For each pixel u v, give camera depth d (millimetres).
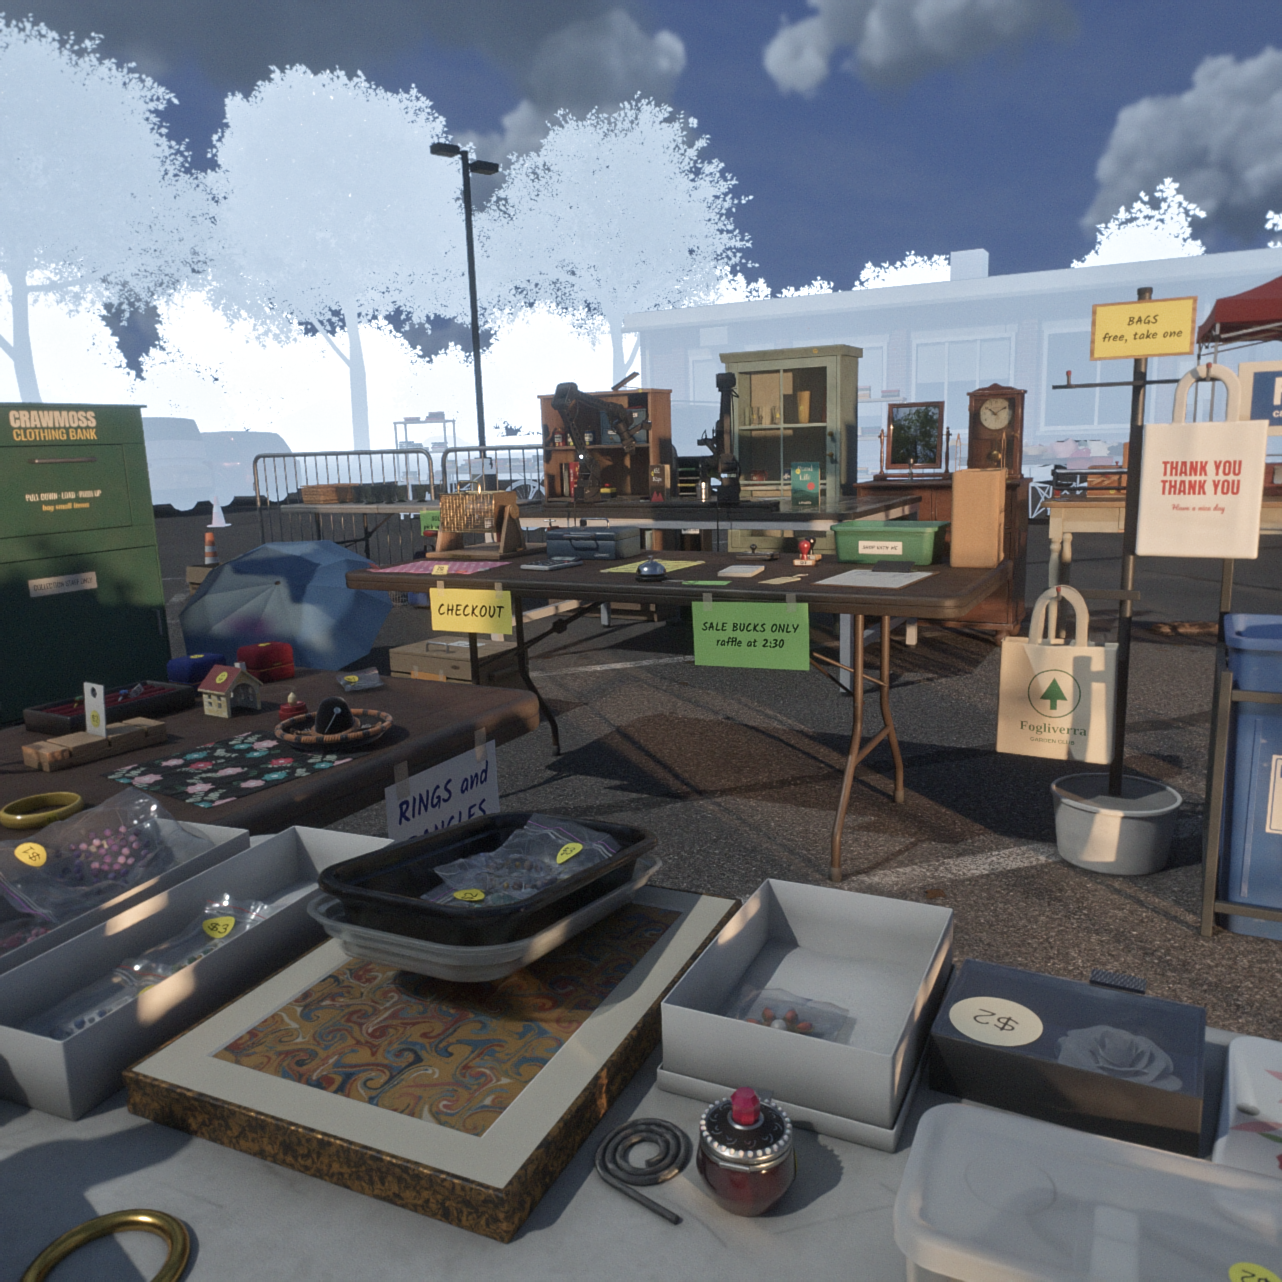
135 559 4703
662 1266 457
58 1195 514
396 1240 477
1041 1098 542
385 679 1641
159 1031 622
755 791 3254
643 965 669
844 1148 528
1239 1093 551
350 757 1228
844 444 5598
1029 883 2531
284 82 36446
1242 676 2137
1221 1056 594
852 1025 623
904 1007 638
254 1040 601
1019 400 5243
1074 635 5501
